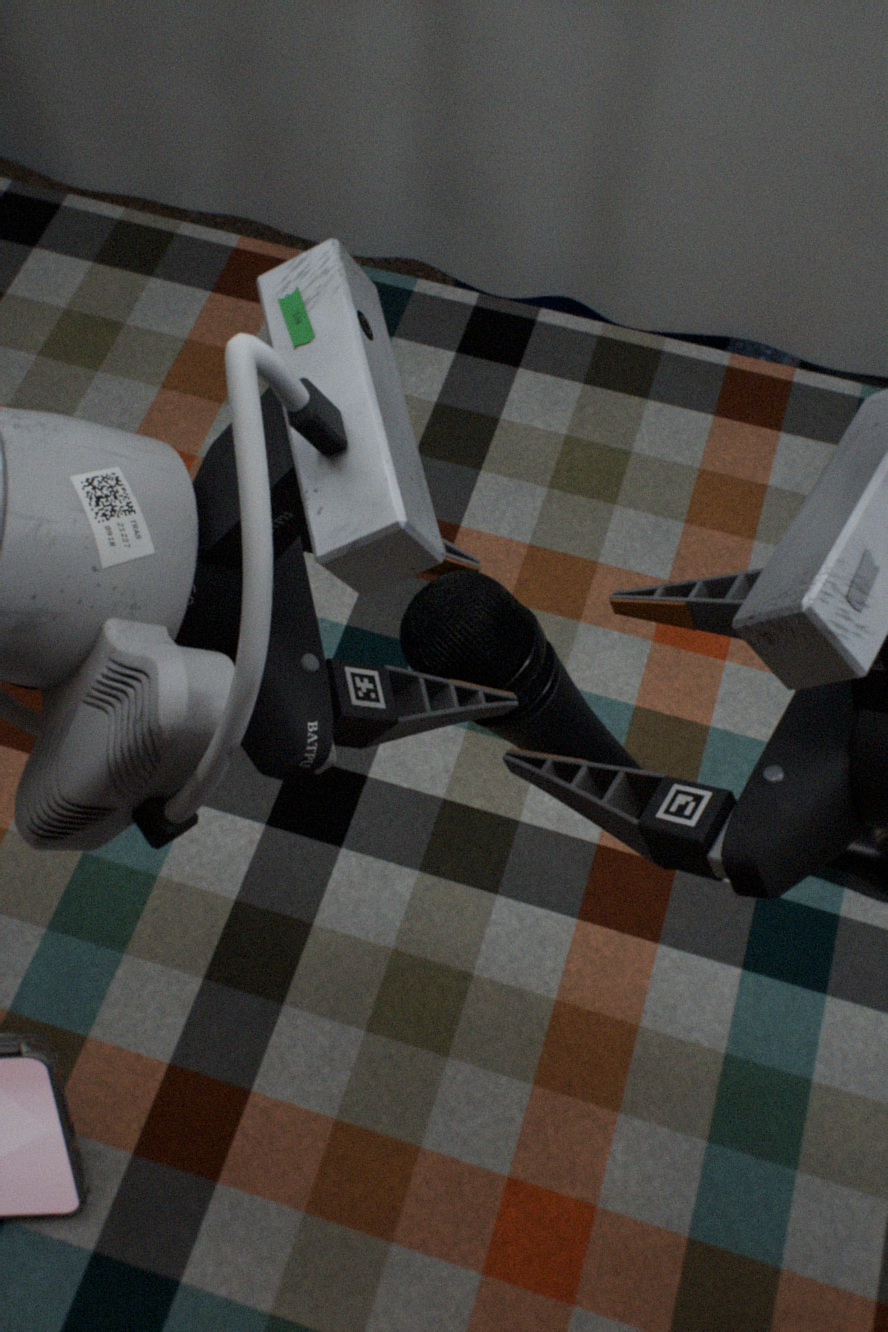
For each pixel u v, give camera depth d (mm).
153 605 338
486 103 957
